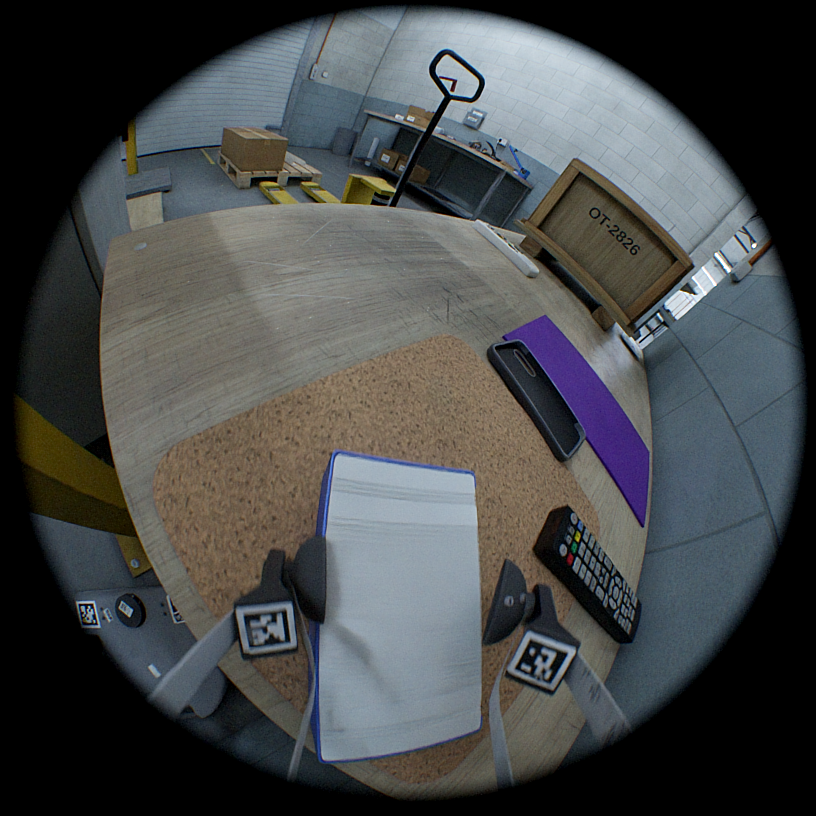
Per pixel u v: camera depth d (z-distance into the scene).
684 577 0.156
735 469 0.182
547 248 0.678
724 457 0.214
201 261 0.195
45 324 0.157
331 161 2.733
